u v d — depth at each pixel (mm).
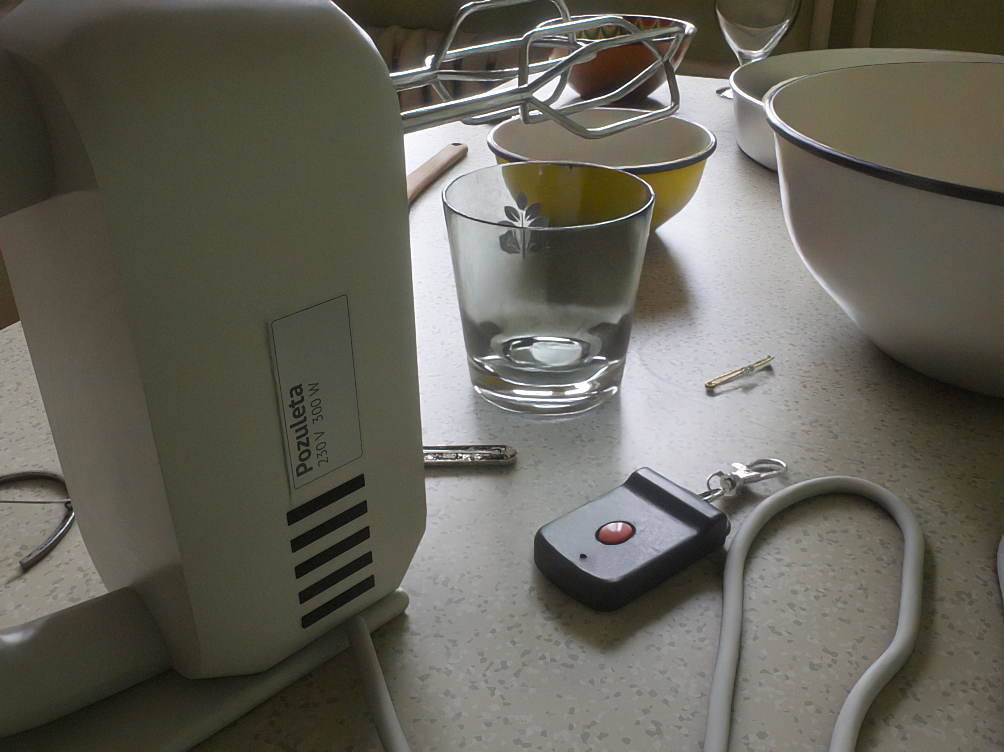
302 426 243
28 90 198
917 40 1436
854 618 306
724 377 444
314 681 286
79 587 324
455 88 1799
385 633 303
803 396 428
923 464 381
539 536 326
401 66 1630
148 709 267
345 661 293
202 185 202
